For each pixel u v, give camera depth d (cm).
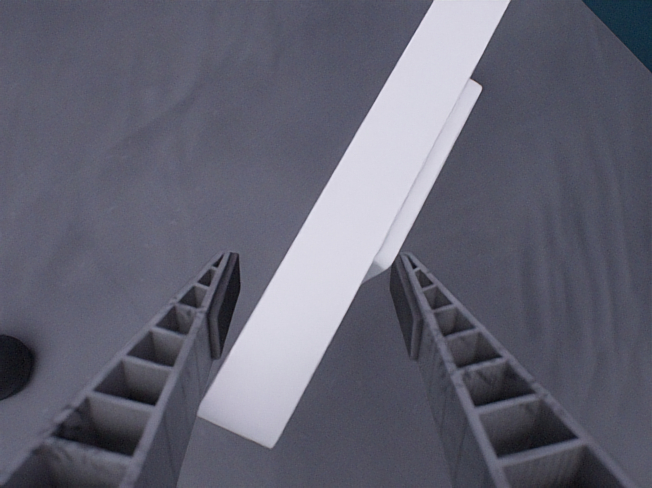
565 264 29.7
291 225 29.1
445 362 8.2
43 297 27.2
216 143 29.9
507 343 28.4
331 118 30.7
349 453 26.5
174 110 30.2
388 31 32.4
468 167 30.6
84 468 6.4
